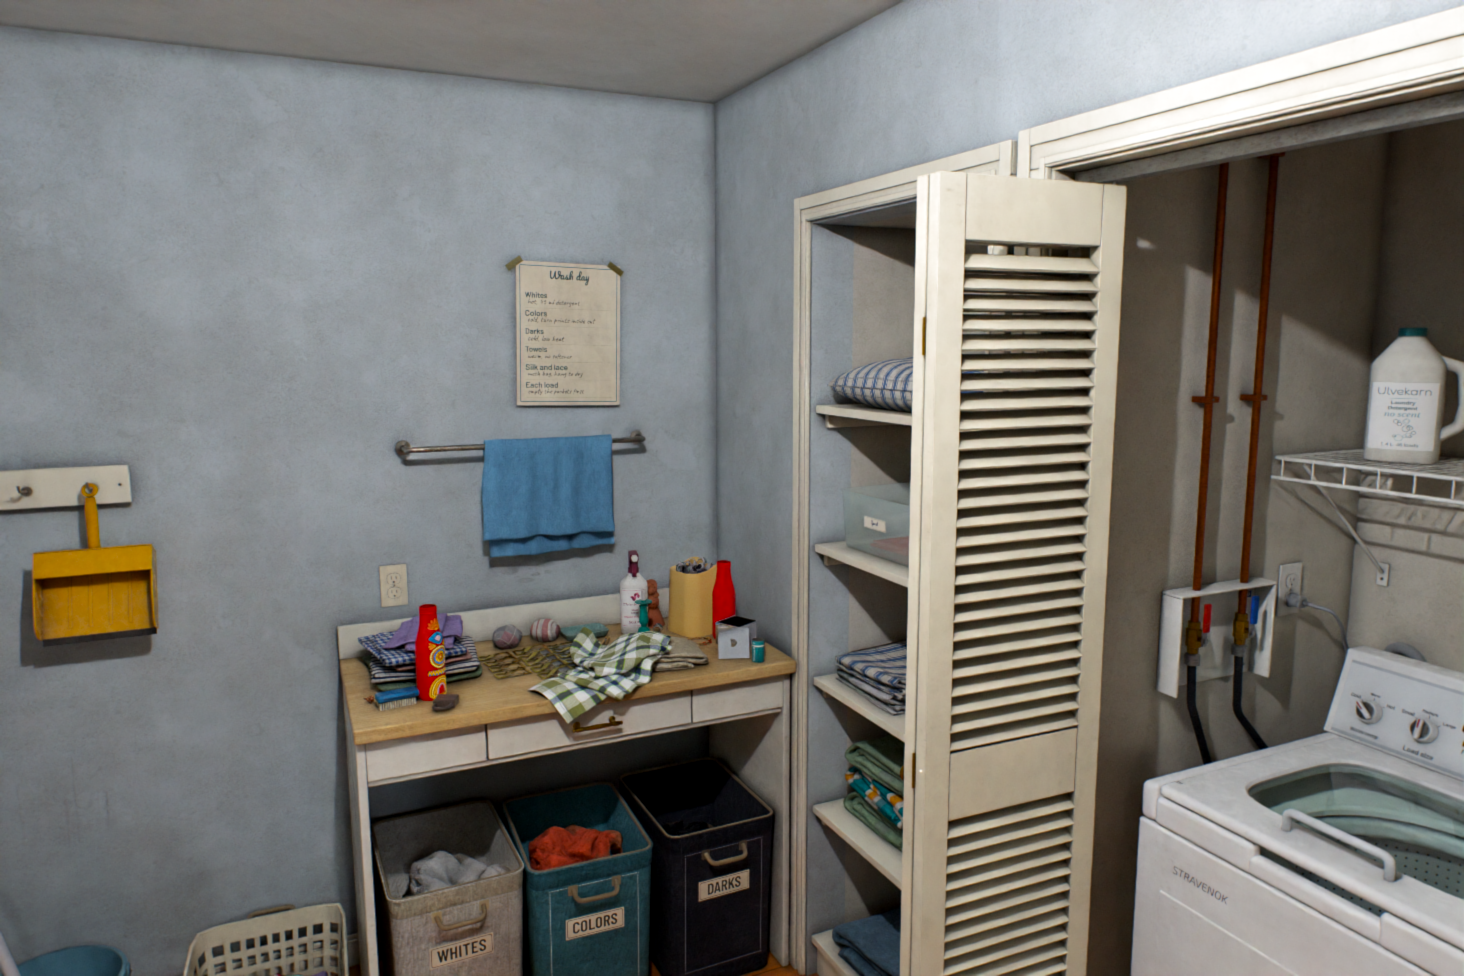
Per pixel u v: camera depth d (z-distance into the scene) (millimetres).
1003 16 1749
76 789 2408
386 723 2167
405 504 2657
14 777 2349
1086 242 1596
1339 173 2041
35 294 2247
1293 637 2169
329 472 2564
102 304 2305
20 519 2289
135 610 2328
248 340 2445
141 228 2319
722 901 2627
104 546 2368
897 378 2181
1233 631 2053
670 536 3005
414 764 2220
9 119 2187
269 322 2460
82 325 2293
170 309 2365
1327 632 2219
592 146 2752
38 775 2370
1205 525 2001
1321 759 1921
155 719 2463
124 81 2269
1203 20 1380
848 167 2245
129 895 2488
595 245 2791
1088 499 1670
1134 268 1830
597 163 2764
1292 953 1587
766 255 2646
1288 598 2123
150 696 2451
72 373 2297
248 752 2566
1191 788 1797
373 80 2492
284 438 2508
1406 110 1184
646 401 2916
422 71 2536
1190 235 1881
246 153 2392
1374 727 1992
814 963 2700
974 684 1630
